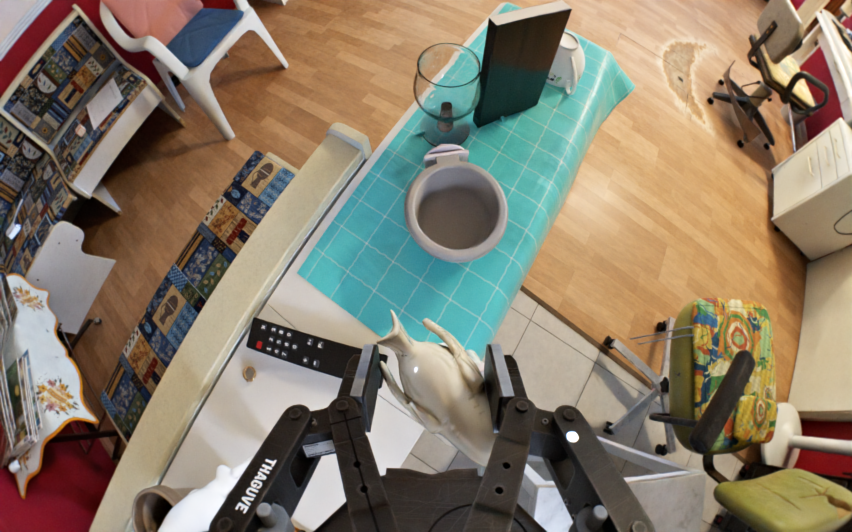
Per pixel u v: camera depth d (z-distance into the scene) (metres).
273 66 1.722
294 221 0.501
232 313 0.457
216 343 0.443
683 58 1.744
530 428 0.107
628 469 1.035
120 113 1.149
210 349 0.440
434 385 0.145
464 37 1.743
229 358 0.465
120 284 1.322
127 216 1.445
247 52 1.786
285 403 0.436
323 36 1.787
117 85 1.176
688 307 0.794
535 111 0.584
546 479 0.842
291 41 1.790
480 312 0.467
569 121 0.573
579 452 0.095
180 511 0.261
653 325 1.211
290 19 1.872
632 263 1.299
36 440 0.556
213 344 0.442
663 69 1.694
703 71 1.713
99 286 1.307
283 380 0.446
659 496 0.456
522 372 1.181
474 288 0.479
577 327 1.224
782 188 1.253
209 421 0.425
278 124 1.573
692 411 0.677
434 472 1.077
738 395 0.513
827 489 0.343
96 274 1.266
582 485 0.089
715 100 1.626
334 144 0.544
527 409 0.115
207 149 1.549
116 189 1.508
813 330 1.041
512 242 0.499
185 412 0.409
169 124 1.633
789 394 1.035
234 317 0.455
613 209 1.381
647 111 1.571
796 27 0.847
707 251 1.305
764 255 1.285
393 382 0.154
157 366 0.769
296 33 1.814
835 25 0.942
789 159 1.239
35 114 0.957
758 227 1.337
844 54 0.838
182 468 0.399
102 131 1.099
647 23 1.854
